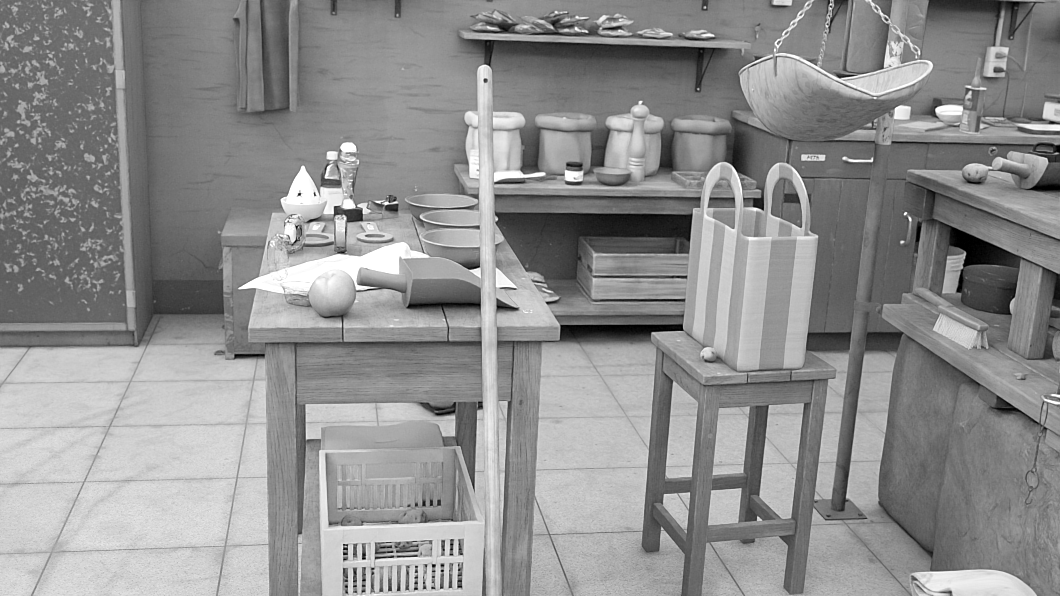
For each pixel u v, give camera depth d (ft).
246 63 14.494
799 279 8.401
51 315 13.825
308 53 14.873
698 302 9.072
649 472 9.583
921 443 9.902
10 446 11.199
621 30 14.789
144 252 14.642
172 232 15.203
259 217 14.403
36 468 10.755
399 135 15.336
